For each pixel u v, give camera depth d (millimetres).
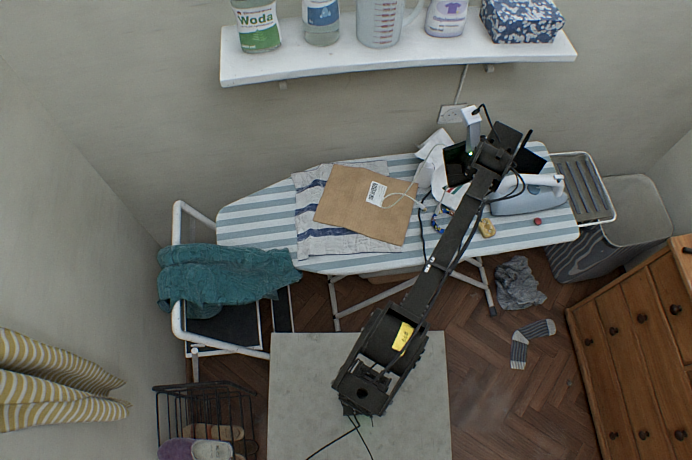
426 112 1289
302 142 1342
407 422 1048
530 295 1995
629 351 1510
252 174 1459
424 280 632
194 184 1456
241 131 1249
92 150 1198
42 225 962
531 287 2029
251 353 1482
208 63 996
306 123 1263
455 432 1819
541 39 876
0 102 828
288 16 911
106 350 1204
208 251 1205
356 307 1918
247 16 772
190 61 979
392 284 2121
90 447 1000
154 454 1382
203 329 1575
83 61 907
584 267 1852
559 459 1756
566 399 1863
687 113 1433
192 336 1193
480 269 2124
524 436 1799
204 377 1927
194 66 996
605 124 1448
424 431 1037
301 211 1294
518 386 1899
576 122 1420
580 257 1830
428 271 640
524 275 2070
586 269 1865
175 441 1316
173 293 1169
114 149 1215
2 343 635
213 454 1332
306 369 1108
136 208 1531
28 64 875
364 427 1044
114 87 1001
